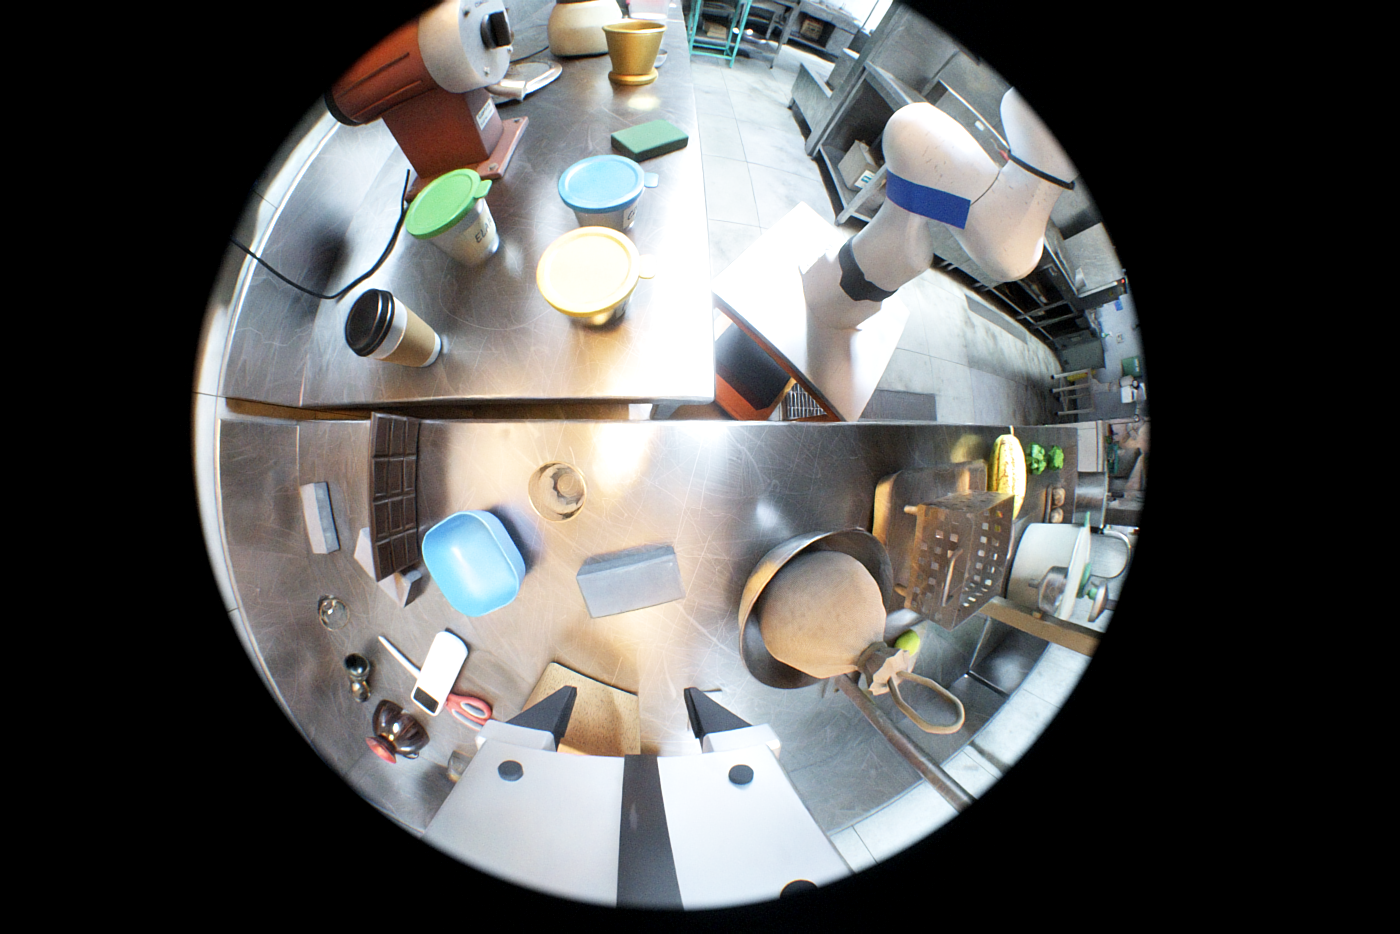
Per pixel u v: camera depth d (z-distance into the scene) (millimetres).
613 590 243
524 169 287
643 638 266
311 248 181
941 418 1332
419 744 177
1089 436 825
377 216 254
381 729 148
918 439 322
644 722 255
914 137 139
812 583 211
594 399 283
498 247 277
